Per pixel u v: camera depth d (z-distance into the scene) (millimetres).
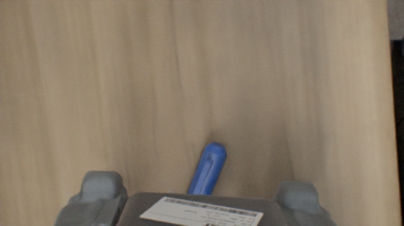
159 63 250
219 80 242
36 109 276
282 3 228
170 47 247
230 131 244
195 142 250
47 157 278
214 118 246
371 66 221
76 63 264
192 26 243
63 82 268
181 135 252
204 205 100
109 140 265
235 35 237
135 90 256
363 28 219
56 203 280
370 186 228
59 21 264
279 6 229
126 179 265
